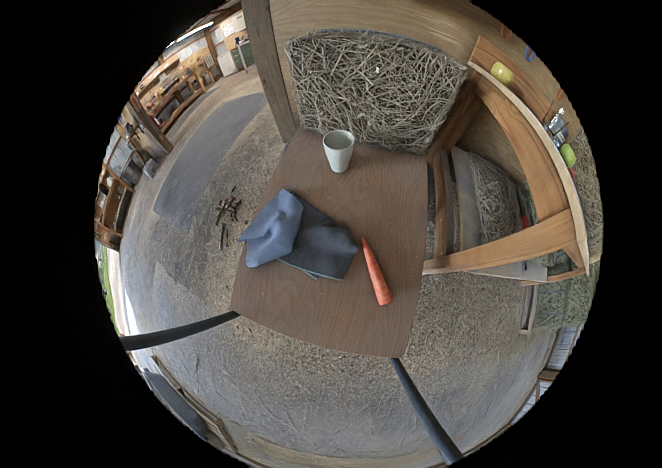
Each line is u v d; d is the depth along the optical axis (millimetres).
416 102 288
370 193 433
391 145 462
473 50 143
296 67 258
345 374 558
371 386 528
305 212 408
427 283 702
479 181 479
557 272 370
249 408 387
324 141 356
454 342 600
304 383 527
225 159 916
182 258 676
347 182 441
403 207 424
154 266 612
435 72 200
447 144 581
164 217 755
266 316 326
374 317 338
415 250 389
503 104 171
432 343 608
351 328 329
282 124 773
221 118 1131
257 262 337
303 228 390
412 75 228
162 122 1036
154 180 905
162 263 637
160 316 480
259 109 1117
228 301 637
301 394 498
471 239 459
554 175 79
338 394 512
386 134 419
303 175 446
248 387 466
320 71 258
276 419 386
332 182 440
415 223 411
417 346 607
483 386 429
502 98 165
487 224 422
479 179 476
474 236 463
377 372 564
